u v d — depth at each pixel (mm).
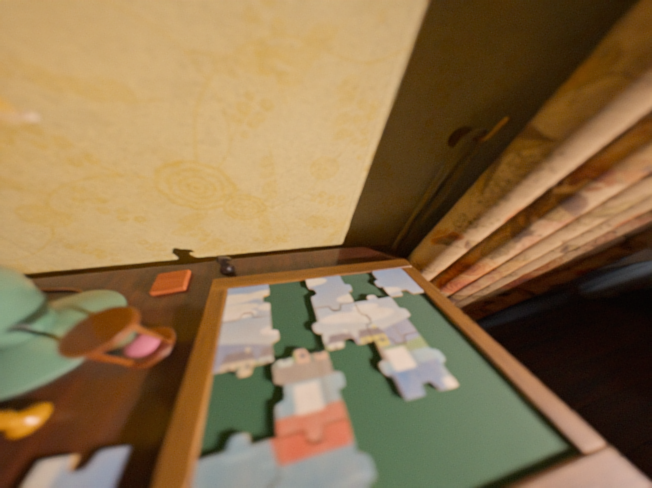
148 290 270
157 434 147
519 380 181
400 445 143
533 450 144
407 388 172
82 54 147
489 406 166
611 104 147
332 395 165
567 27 198
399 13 165
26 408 157
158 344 200
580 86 154
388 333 218
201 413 151
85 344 136
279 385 172
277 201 296
